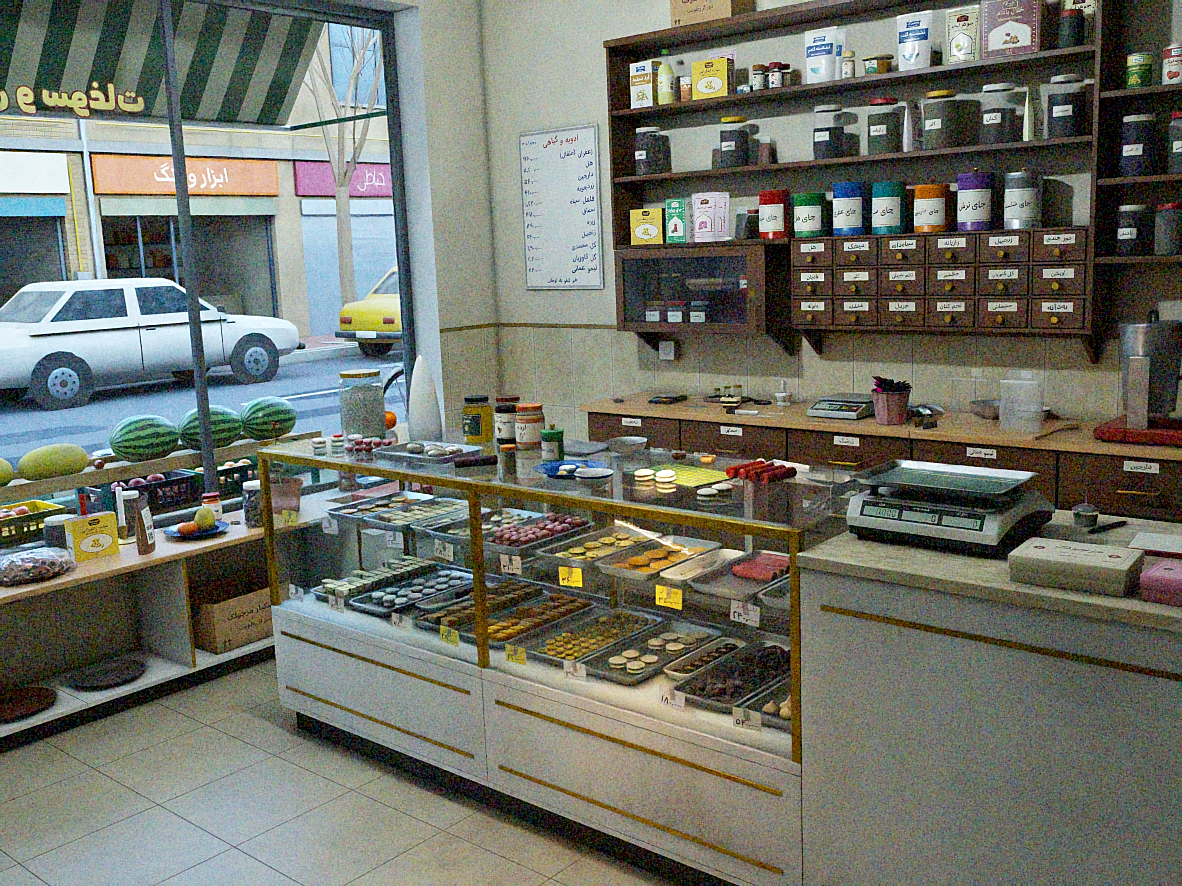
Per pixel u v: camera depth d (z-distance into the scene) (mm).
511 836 3066
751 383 4839
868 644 2306
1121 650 1981
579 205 5290
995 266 3896
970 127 4068
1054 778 2095
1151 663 1952
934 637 2209
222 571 4674
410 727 3351
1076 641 2030
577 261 5350
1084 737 2047
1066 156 3872
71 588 4195
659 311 4926
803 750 2450
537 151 5407
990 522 2260
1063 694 2060
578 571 2817
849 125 4368
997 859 2194
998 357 4130
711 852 2665
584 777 2904
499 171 5605
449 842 3048
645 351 5184
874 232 4196
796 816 2489
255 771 3518
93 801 3364
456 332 5566
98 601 4278
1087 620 2011
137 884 2903
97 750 3717
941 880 2281
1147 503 3458
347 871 2924
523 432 3401
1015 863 2171
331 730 3697
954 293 4002
